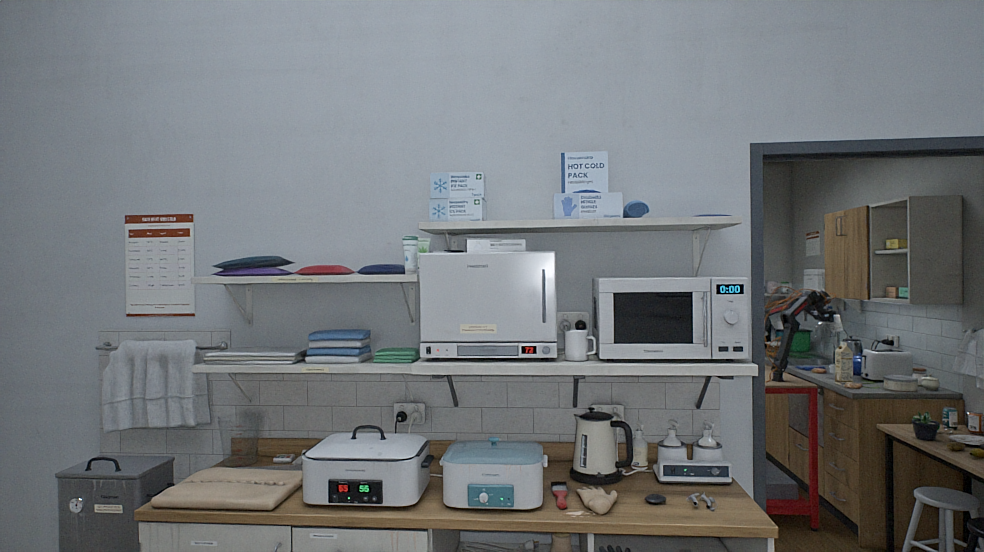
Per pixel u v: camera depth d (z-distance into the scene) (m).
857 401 3.609
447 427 2.423
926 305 3.901
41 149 2.585
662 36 2.344
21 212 2.595
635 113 2.355
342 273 2.265
